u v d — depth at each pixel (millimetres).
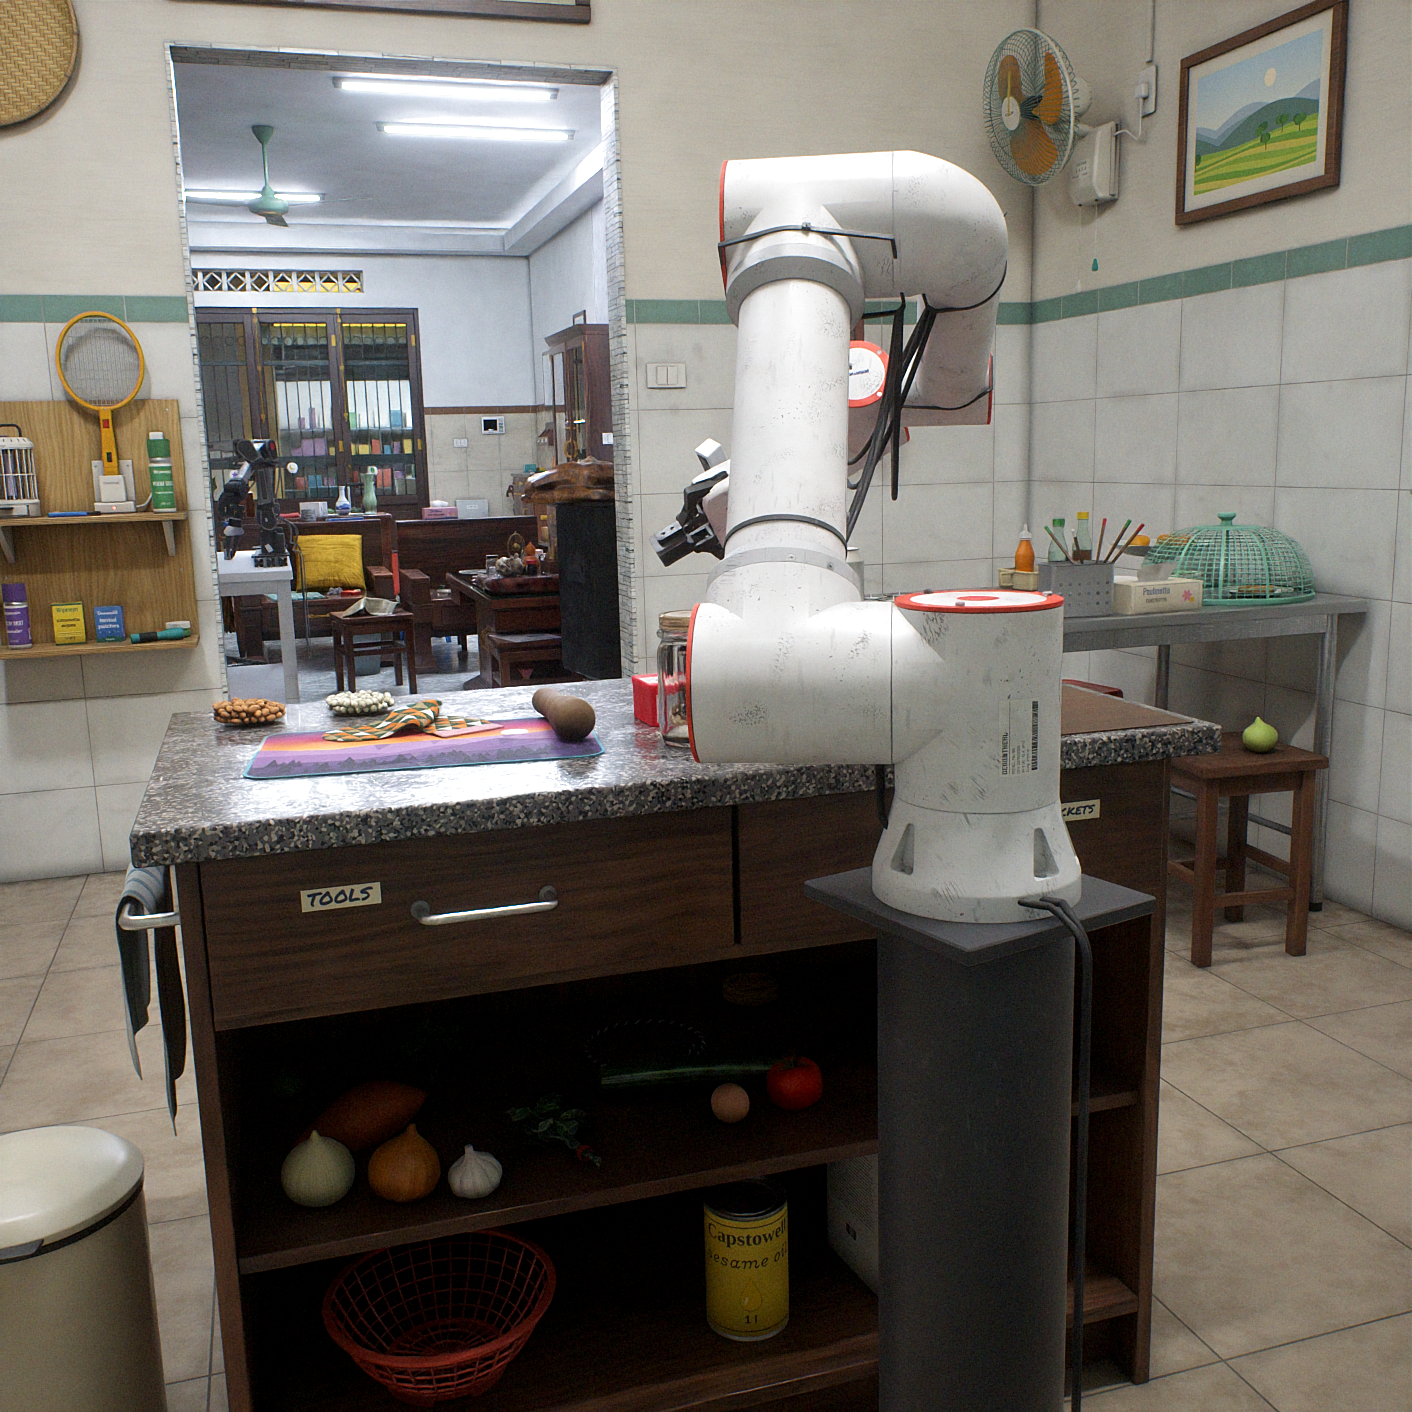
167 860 1174
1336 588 3275
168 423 3719
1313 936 3135
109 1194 1461
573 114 8125
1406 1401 1623
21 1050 2702
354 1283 1706
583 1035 1796
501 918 1300
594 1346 1574
